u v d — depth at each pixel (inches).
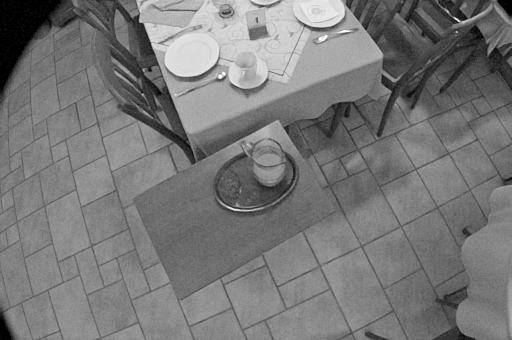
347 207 62.30
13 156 66.82
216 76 36.22
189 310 57.93
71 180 64.78
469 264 36.84
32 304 58.08
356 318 57.09
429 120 66.83
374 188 63.17
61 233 61.87
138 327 57.15
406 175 63.75
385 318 56.97
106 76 30.33
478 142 65.45
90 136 67.31
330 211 34.26
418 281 58.50
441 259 59.41
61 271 59.88
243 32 38.19
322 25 37.41
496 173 63.61
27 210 63.28
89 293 58.84
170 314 57.76
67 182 64.68
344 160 64.74
